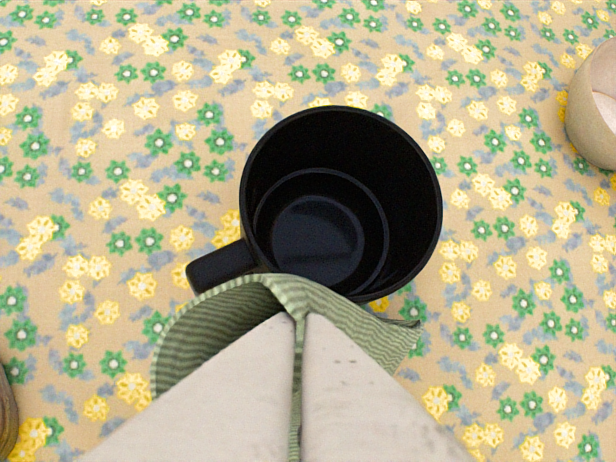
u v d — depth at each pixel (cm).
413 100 31.5
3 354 23.9
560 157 32.2
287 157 23.6
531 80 33.5
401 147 21.3
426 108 31.5
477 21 34.1
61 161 26.9
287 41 31.1
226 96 29.5
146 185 27.3
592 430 27.7
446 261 28.9
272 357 8.2
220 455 5.1
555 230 30.7
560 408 27.7
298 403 15.3
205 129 28.7
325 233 27.6
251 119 29.3
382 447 5.5
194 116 28.8
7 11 28.7
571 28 35.5
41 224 25.8
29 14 28.9
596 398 28.2
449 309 28.2
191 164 28.0
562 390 28.0
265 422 6.0
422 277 28.5
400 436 5.8
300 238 27.3
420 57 32.4
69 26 29.1
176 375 12.0
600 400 28.2
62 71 28.3
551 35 34.9
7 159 26.4
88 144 27.4
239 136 28.9
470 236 29.6
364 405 6.6
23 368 23.9
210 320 12.5
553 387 28.0
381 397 6.9
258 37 30.9
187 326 12.0
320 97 30.4
